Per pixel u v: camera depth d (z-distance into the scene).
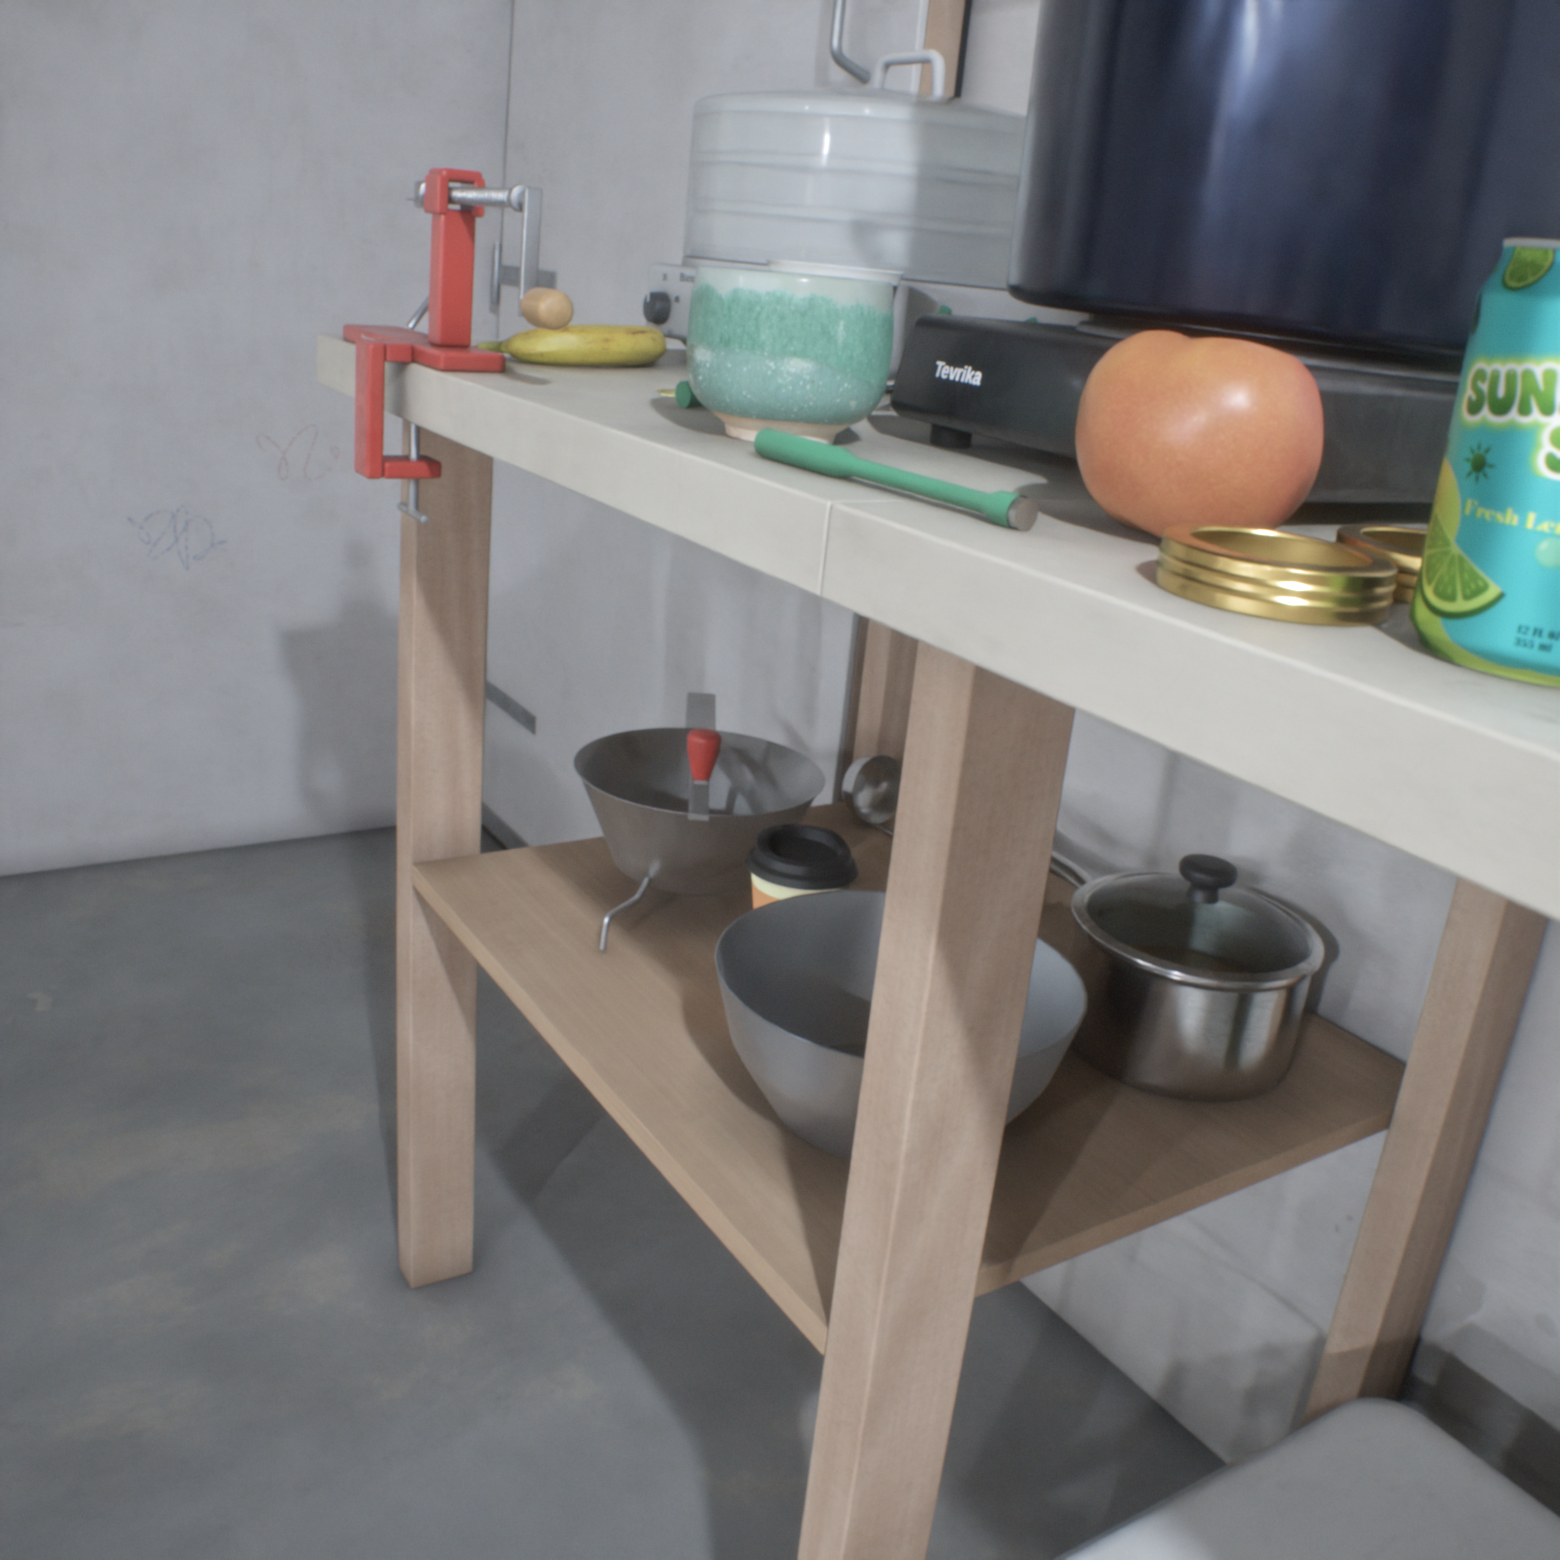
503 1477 1.182
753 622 1.674
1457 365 0.673
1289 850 1.154
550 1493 1.172
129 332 1.978
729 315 0.665
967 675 0.601
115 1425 1.181
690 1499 1.181
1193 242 0.611
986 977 0.665
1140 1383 1.354
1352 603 0.430
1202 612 0.431
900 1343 0.722
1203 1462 1.269
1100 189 0.638
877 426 0.823
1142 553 0.516
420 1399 1.254
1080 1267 1.411
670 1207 1.553
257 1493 1.135
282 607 2.225
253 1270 1.386
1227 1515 0.787
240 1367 1.264
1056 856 1.157
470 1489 1.166
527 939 1.129
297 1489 1.144
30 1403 1.190
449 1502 1.151
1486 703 0.363
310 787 2.346
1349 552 0.477
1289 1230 1.188
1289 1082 1.030
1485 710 0.356
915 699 0.631
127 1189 1.478
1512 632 0.382
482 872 1.236
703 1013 1.047
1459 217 0.583
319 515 2.210
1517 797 0.335
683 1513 1.167
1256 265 0.601
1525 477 0.372
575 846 1.308
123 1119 1.591
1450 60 0.561
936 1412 0.760
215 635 2.183
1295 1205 1.181
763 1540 1.149
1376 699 0.365
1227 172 0.596
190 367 2.037
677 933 1.164
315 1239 1.441
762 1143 0.901
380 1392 1.257
